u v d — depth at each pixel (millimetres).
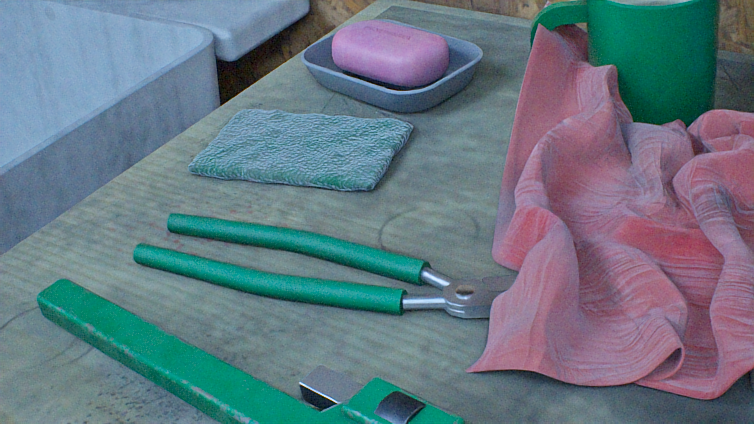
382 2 1010
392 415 537
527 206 666
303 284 659
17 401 620
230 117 862
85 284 703
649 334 590
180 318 666
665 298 613
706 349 594
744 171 679
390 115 840
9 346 660
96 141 898
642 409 567
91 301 657
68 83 1133
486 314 632
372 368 613
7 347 660
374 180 756
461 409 580
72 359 645
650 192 703
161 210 765
